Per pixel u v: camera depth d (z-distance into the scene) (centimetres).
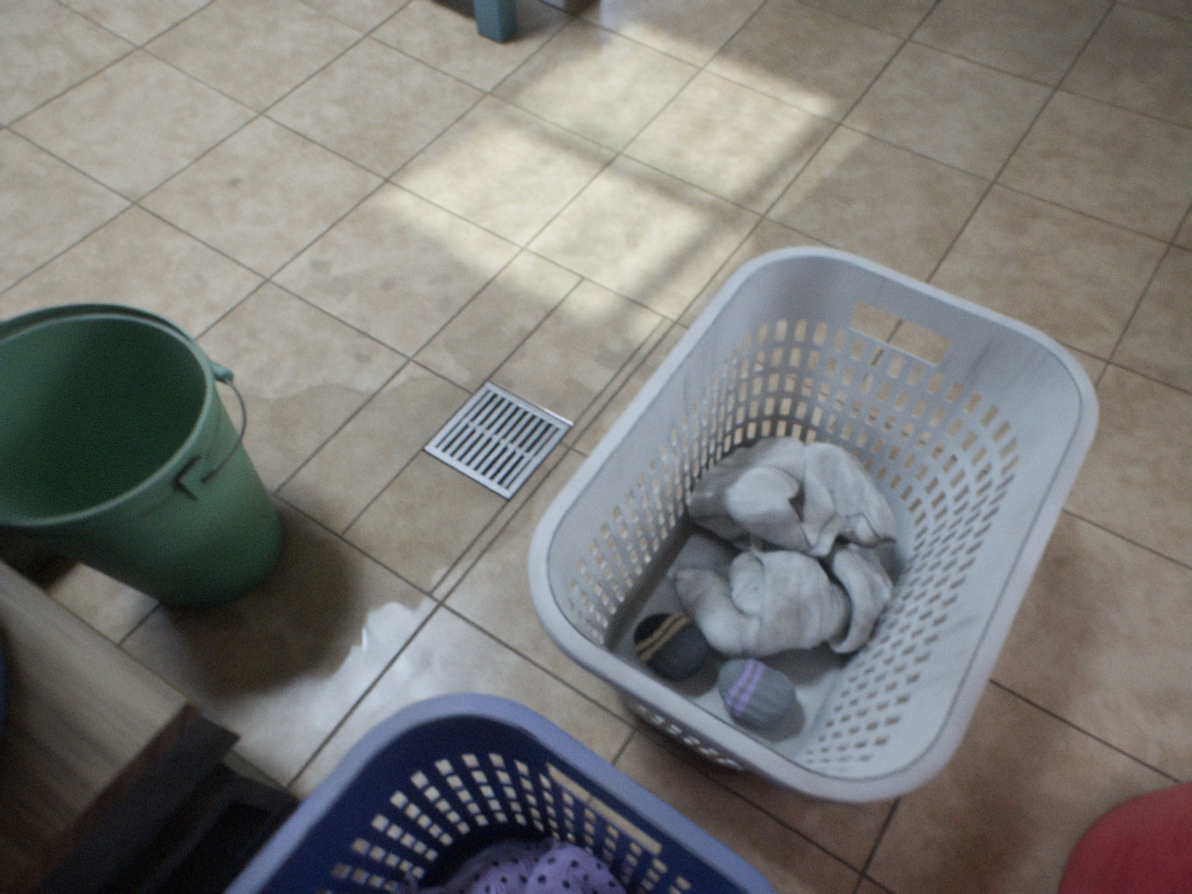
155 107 122.0
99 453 79.1
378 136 120.6
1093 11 136.1
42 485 73.8
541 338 102.5
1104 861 66.6
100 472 80.1
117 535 63.4
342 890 56.0
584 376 99.7
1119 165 119.0
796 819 75.0
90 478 79.3
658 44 132.4
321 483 91.7
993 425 73.4
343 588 85.4
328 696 79.8
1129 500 92.3
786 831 74.4
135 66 126.1
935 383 100.0
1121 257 110.5
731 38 133.8
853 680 81.5
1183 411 98.3
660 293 106.5
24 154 116.1
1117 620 85.1
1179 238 112.1
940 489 80.9
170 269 106.9
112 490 82.1
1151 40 132.3
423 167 117.6
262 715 78.7
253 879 46.5
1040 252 111.0
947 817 75.3
